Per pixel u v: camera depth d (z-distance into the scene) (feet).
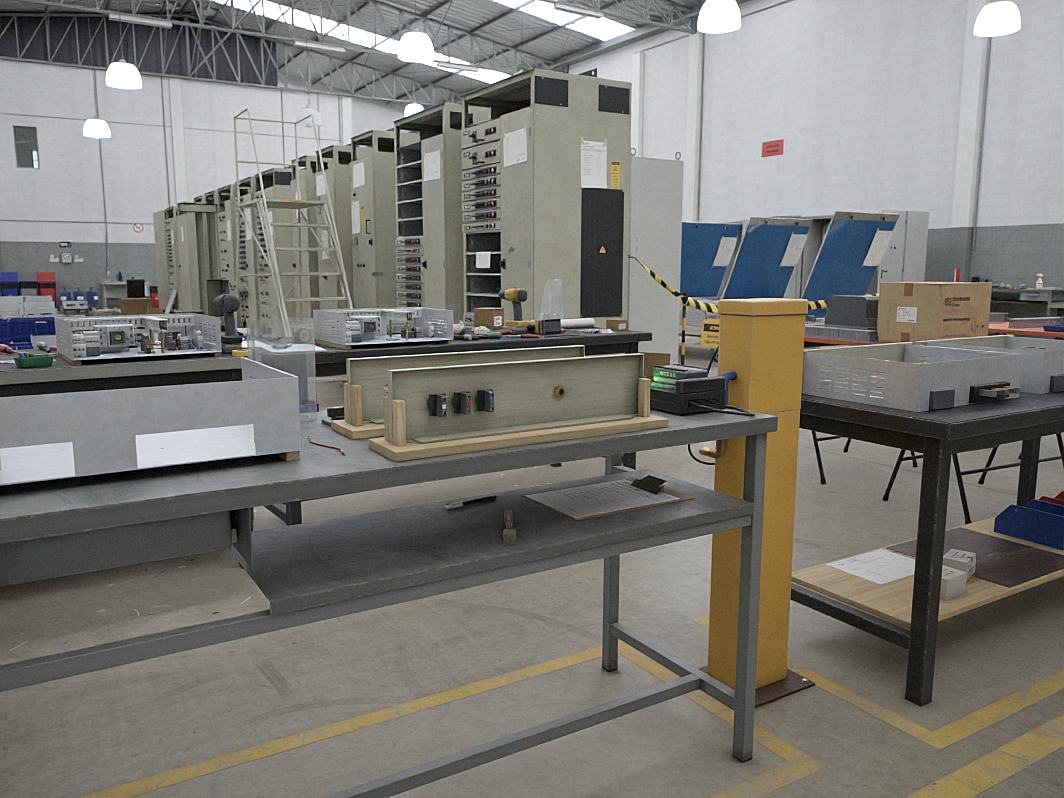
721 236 37.186
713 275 38.230
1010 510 10.106
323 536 5.484
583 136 17.959
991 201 45.627
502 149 18.337
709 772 6.473
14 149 72.461
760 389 7.205
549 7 66.396
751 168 60.102
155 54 77.514
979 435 7.421
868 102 51.601
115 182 76.826
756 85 59.104
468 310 20.717
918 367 7.310
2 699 7.561
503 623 9.179
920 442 7.278
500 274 18.959
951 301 13.126
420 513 5.997
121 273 78.065
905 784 6.324
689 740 6.911
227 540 4.770
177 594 9.988
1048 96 42.733
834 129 53.859
